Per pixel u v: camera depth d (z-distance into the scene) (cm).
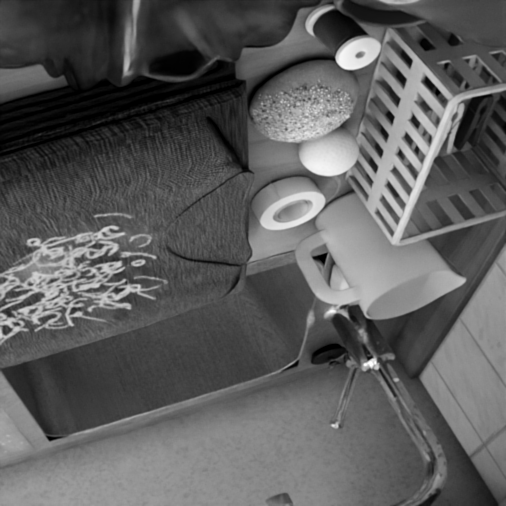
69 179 47.1
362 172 69.5
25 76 45.8
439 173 75.4
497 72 51.1
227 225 59.1
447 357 104.6
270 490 105.7
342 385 115.0
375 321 105.5
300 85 52.6
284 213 69.0
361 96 60.0
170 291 64.2
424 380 114.6
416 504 81.8
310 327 98.1
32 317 60.2
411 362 113.2
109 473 106.0
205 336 111.2
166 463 107.3
